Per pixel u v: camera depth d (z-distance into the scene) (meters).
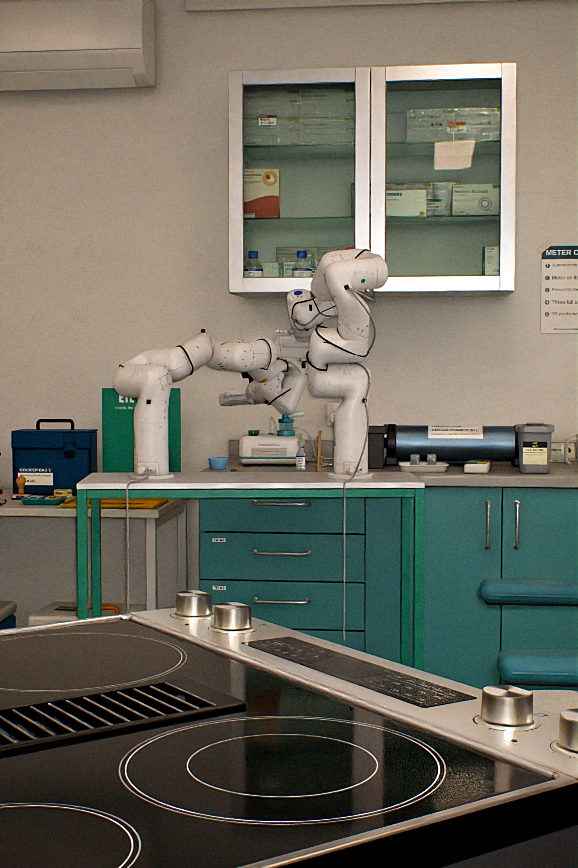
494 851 0.888
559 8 4.056
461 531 3.610
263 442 3.878
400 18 4.116
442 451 3.874
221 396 3.960
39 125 4.275
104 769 0.973
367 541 3.643
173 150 4.227
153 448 3.349
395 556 3.636
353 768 0.976
